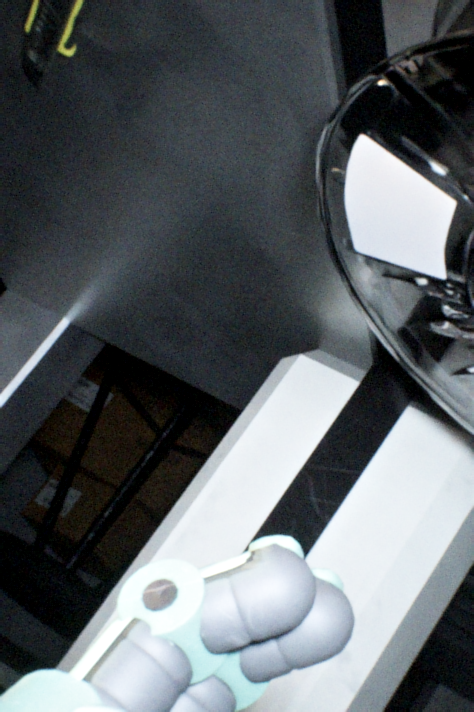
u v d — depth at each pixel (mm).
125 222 626
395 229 365
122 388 2668
